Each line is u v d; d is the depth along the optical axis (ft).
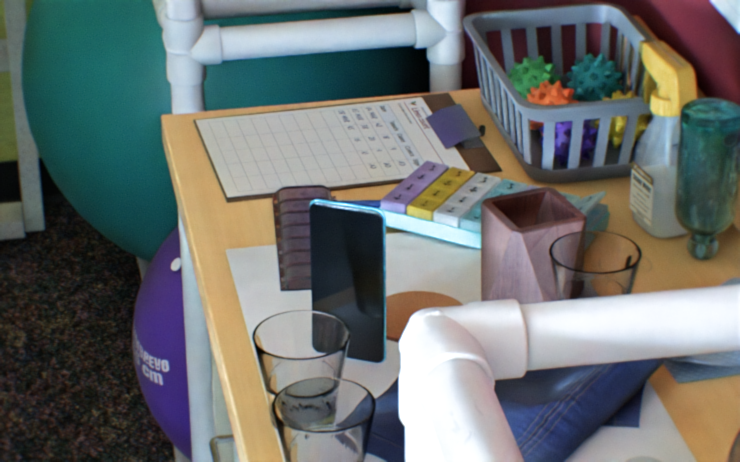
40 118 11.924
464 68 11.960
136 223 11.825
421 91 12.037
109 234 12.170
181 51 8.670
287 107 8.339
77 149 11.707
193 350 9.343
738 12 7.378
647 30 8.331
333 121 8.188
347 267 6.408
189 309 9.254
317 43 8.774
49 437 11.711
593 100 8.185
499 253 6.704
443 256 7.173
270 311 6.842
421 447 4.359
